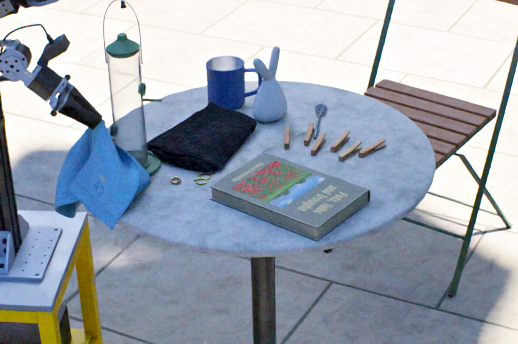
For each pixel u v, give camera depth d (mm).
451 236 3338
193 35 4698
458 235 3073
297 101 2502
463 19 4803
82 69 4433
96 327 2720
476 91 4184
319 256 3268
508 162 3716
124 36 2116
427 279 3153
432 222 3408
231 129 2321
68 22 4870
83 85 4305
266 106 2388
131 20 4863
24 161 3800
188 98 2528
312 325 2987
